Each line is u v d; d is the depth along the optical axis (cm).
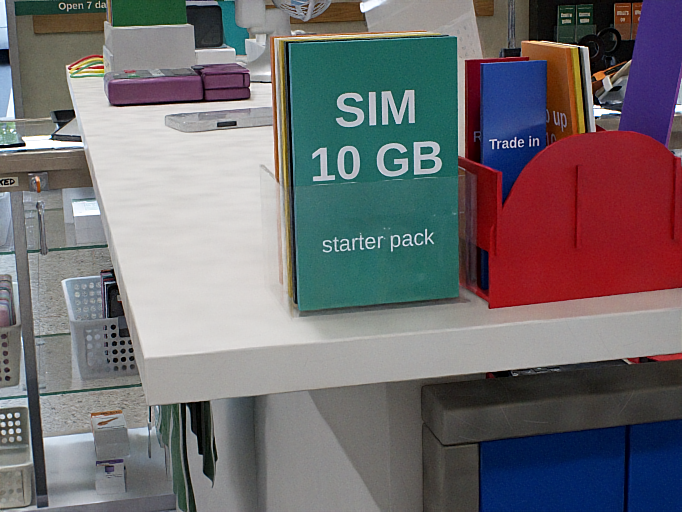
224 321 66.4
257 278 74.9
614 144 67.4
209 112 142.2
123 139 131.5
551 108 69.1
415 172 66.2
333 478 91.2
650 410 73.2
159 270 77.3
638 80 72.3
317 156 64.9
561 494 73.7
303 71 63.8
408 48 64.7
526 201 66.6
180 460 129.2
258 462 128.0
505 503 73.0
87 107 159.4
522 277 67.5
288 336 63.6
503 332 64.8
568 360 65.9
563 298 68.4
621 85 258.1
